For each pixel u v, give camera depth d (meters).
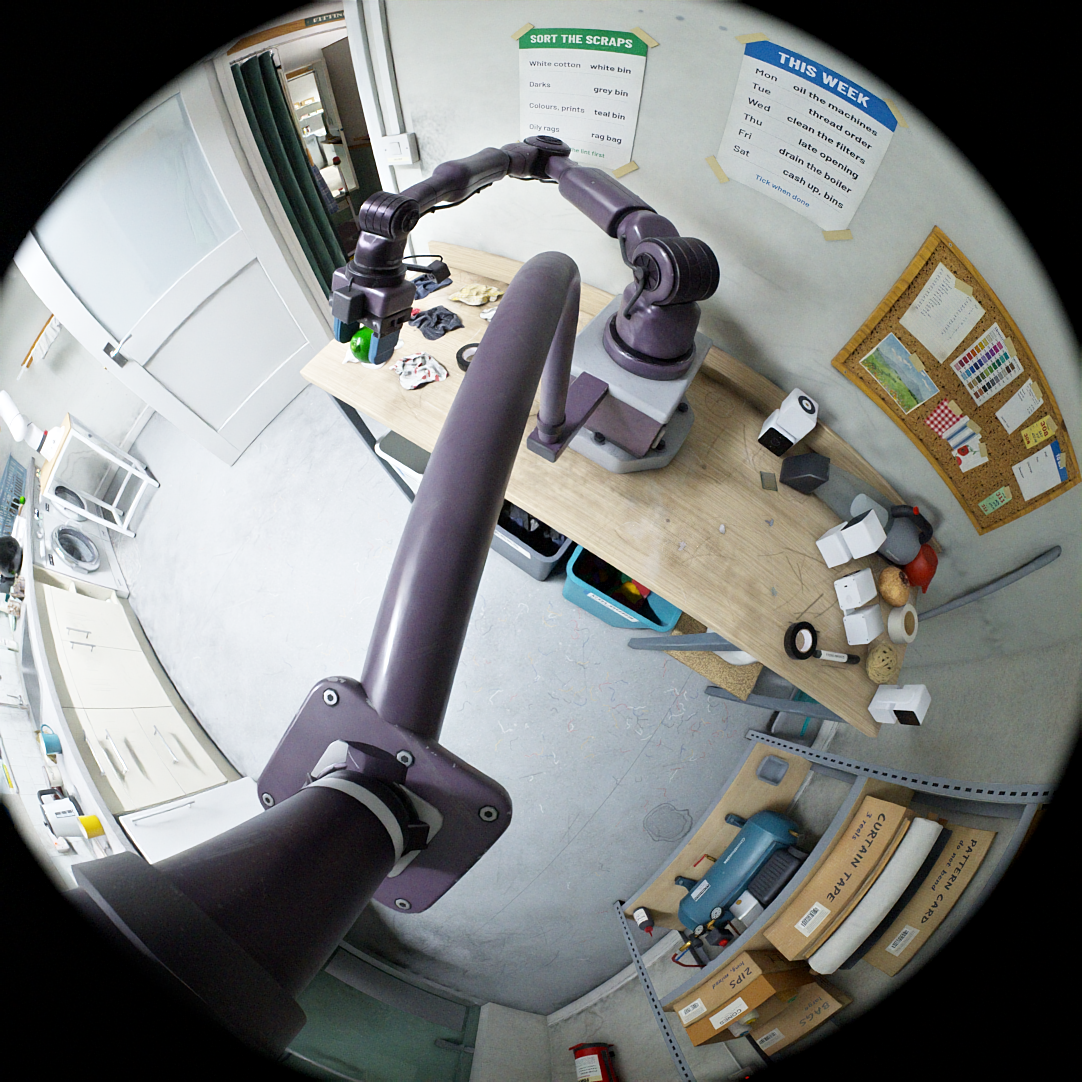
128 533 1.394
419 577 0.090
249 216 0.727
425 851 0.070
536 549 1.189
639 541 0.556
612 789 1.174
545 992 0.782
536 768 1.205
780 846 0.711
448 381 0.643
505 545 1.136
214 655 1.294
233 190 0.565
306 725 0.079
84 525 1.195
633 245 0.311
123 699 0.780
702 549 0.552
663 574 0.541
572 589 1.084
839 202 0.196
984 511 0.312
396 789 0.073
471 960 0.876
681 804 1.141
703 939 0.735
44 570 0.640
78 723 0.441
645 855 1.075
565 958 0.884
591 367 0.436
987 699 0.374
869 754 0.817
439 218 0.630
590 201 0.308
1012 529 0.253
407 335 0.684
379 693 0.082
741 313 0.494
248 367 1.303
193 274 0.722
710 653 1.018
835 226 0.236
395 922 0.944
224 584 1.393
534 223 0.552
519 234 0.595
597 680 1.300
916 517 0.416
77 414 1.031
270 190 0.717
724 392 0.642
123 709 0.741
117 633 1.016
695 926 0.663
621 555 0.550
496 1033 0.480
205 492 1.534
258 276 1.003
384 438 1.024
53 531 0.796
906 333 0.275
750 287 0.437
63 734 0.322
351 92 0.874
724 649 0.651
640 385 0.429
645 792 1.165
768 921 0.414
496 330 0.115
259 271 0.988
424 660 0.086
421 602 0.089
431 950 0.891
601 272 0.595
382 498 1.504
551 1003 0.739
